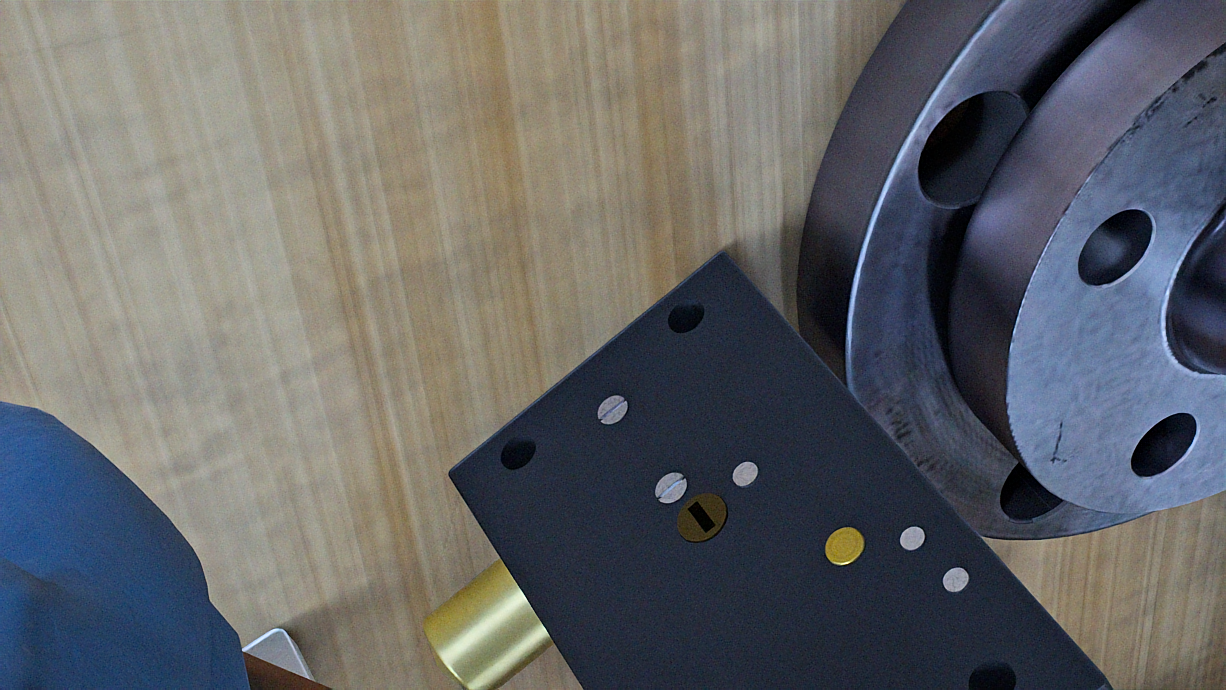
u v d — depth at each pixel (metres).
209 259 0.282
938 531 0.280
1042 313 0.316
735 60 0.305
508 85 0.288
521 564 0.311
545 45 0.287
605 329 0.325
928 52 0.306
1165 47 0.302
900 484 0.287
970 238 0.321
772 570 0.289
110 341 0.283
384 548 0.332
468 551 0.341
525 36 0.285
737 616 0.287
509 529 0.315
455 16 0.277
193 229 0.278
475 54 0.282
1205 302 0.324
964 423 0.355
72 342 0.280
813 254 0.330
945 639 0.270
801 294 0.338
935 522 0.281
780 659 0.280
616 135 0.303
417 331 0.307
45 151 0.261
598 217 0.311
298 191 0.282
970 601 0.272
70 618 0.062
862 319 0.327
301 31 0.268
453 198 0.296
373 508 0.325
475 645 0.312
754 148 0.317
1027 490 0.389
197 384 0.294
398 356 0.309
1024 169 0.312
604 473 0.313
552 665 0.369
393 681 0.352
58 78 0.256
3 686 0.056
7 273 0.269
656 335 0.323
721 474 0.302
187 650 0.067
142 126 0.265
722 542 0.296
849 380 0.334
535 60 0.288
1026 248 0.310
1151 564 0.442
